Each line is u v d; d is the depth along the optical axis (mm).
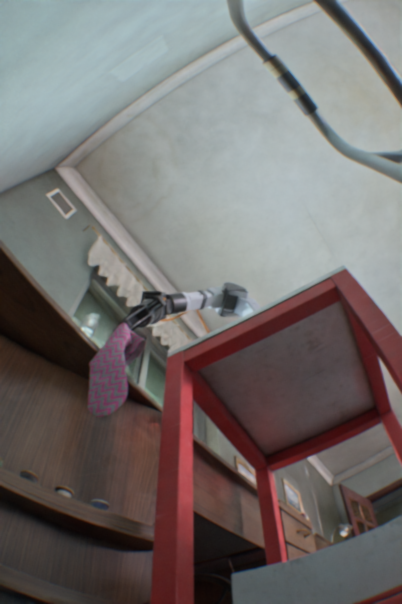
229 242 2548
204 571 943
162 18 795
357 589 273
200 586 911
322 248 2572
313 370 794
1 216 1431
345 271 663
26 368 656
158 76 1703
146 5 632
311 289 684
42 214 1768
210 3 868
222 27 1338
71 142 1815
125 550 463
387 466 3689
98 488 539
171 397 647
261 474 899
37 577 344
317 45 1834
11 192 1590
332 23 1732
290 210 2434
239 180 2332
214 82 2000
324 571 318
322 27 1757
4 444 497
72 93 982
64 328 679
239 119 2126
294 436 906
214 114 2110
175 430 569
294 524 1045
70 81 854
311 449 883
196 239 2535
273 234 2521
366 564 296
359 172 2282
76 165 2248
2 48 412
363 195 2365
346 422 885
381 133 2127
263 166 2283
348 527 2379
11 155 1100
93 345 705
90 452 592
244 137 2187
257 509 939
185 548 390
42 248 1619
